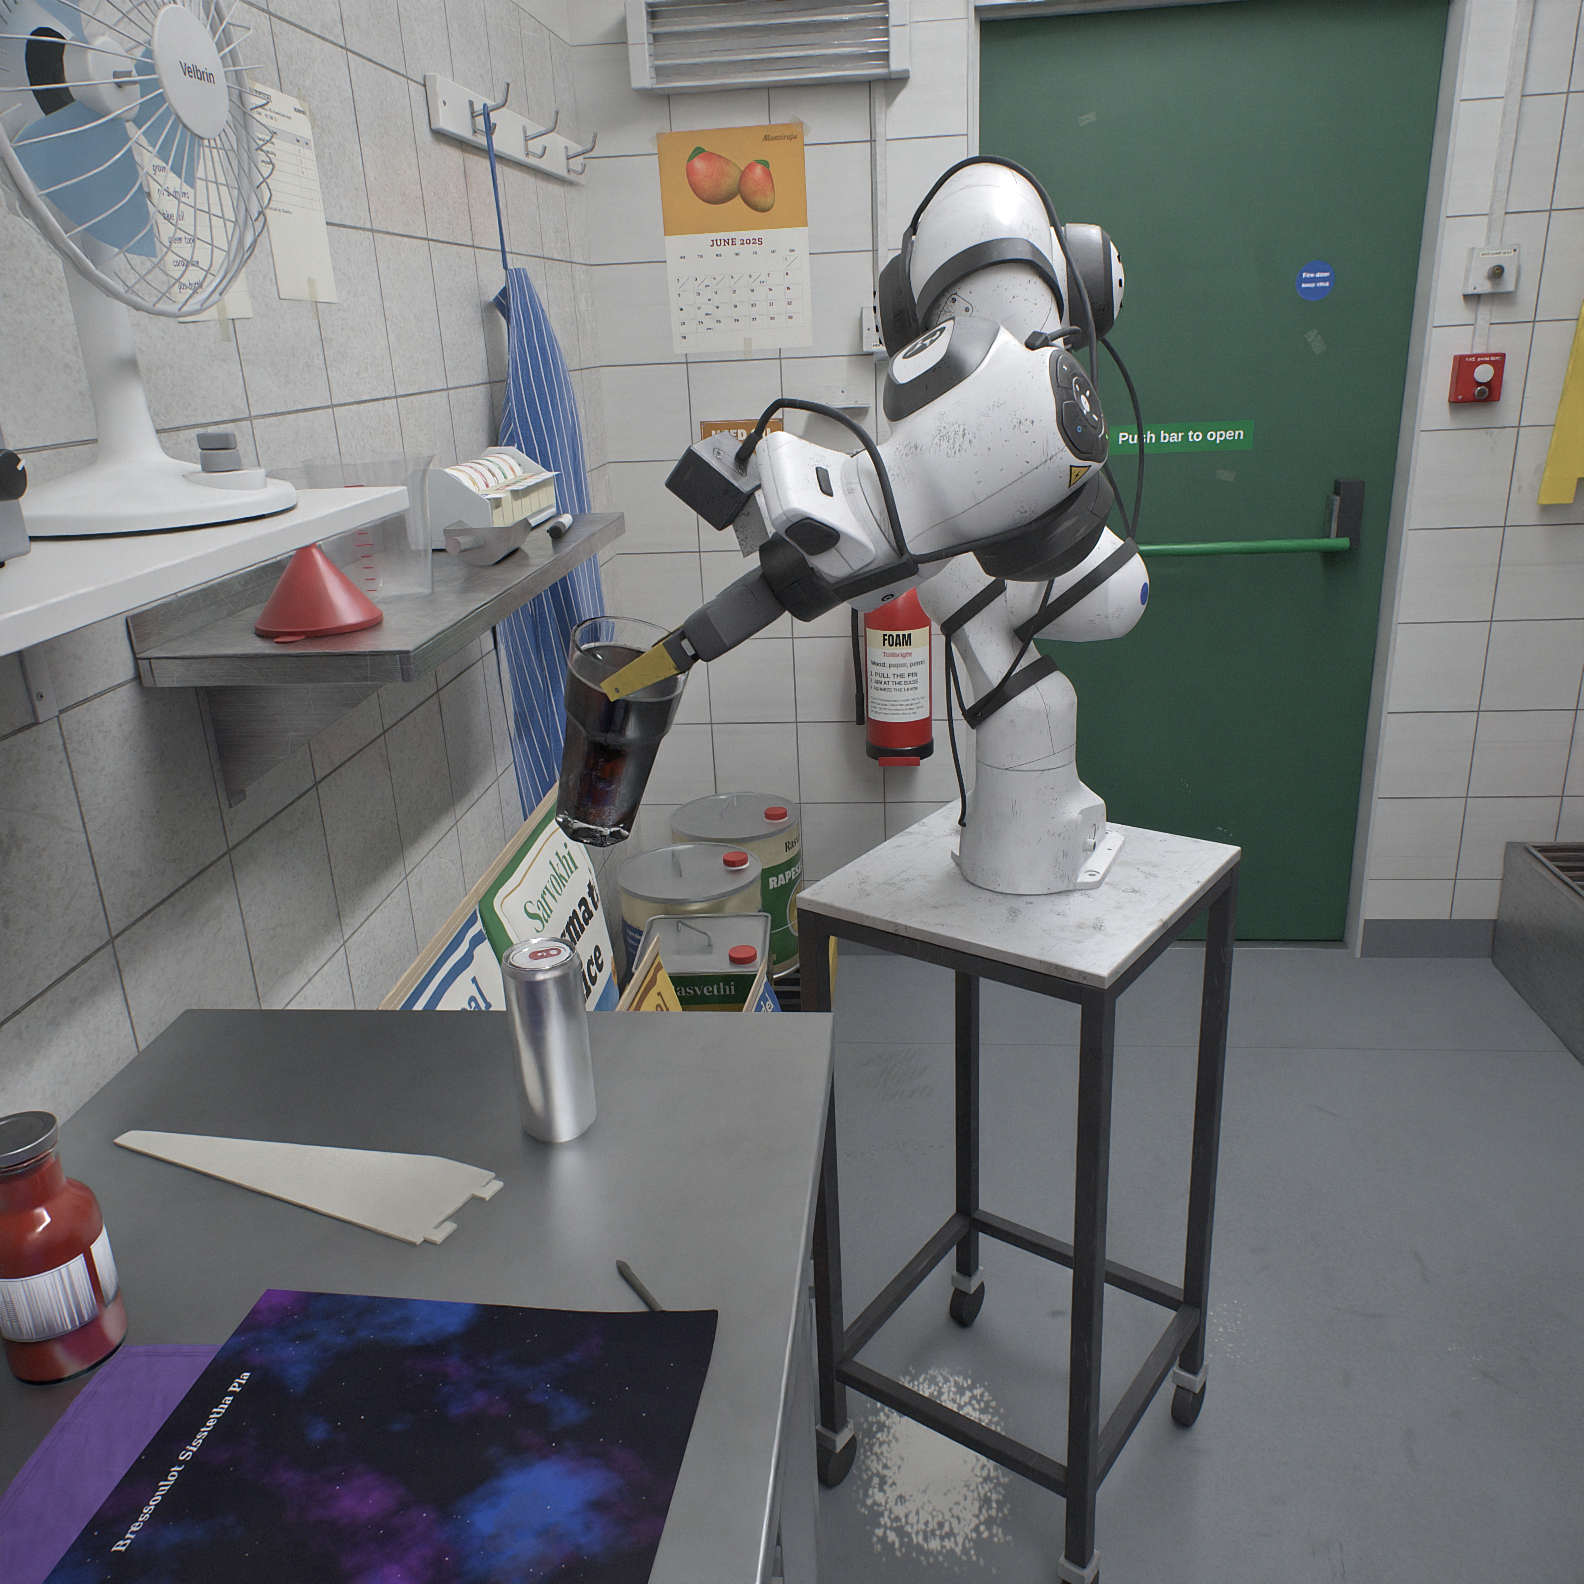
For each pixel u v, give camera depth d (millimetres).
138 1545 672
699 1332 789
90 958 1097
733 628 803
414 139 1814
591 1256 864
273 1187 946
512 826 2203
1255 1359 1953
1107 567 1322
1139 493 1374
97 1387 776
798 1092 1037
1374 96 2592
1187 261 2721
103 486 852
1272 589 2928
